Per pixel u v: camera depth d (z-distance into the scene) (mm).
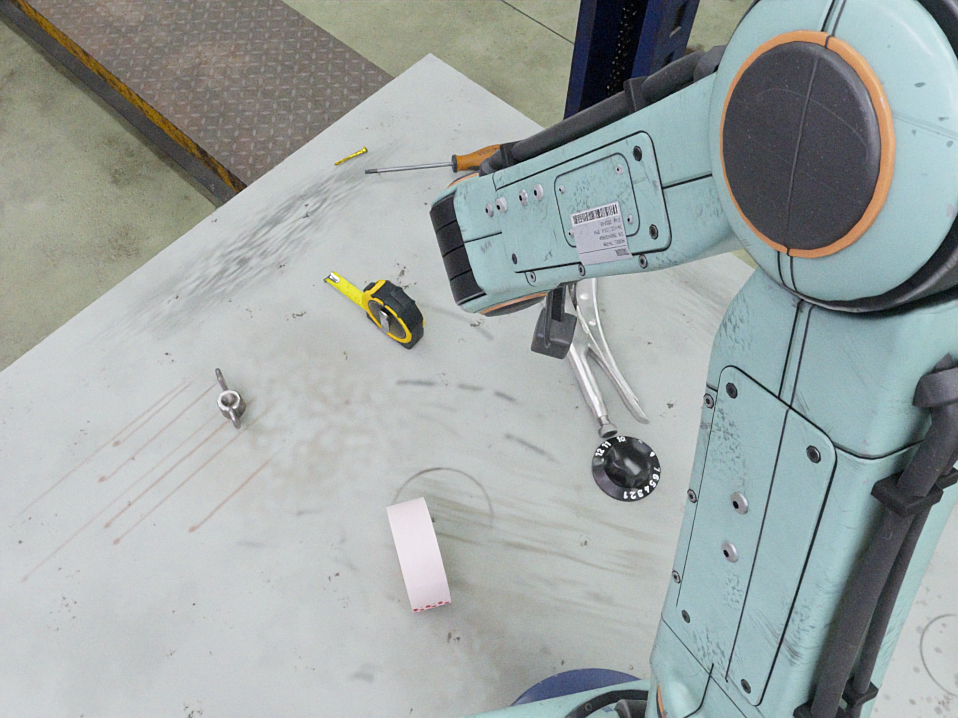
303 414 736
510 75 2226
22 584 664
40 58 2283
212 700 621
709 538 227
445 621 648
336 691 623
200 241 831
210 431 729
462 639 641
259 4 2118
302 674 630
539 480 704
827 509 182
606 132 231
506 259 313
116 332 780
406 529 599
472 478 705
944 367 157
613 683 580
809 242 150
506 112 912
